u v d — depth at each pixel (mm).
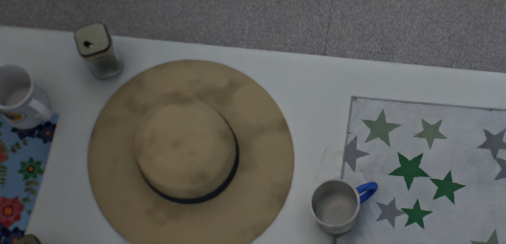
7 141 2441
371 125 2446
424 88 2470
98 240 2378
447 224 2382
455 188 2404
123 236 2377
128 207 2387
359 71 2483
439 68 2485
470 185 2406
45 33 2514
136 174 2401
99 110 2461
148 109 2445
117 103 2458
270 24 3321
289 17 3327
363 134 2440
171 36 3313
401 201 2397
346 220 2379
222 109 2443
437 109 2455
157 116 2335
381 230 2379
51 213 2395
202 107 2347
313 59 2492
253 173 2403
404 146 2432
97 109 2462
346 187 2343
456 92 2467
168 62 2488
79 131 2447
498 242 2370
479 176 2411
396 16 3326
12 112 2364
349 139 2437
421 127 2444
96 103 2466
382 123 2447
